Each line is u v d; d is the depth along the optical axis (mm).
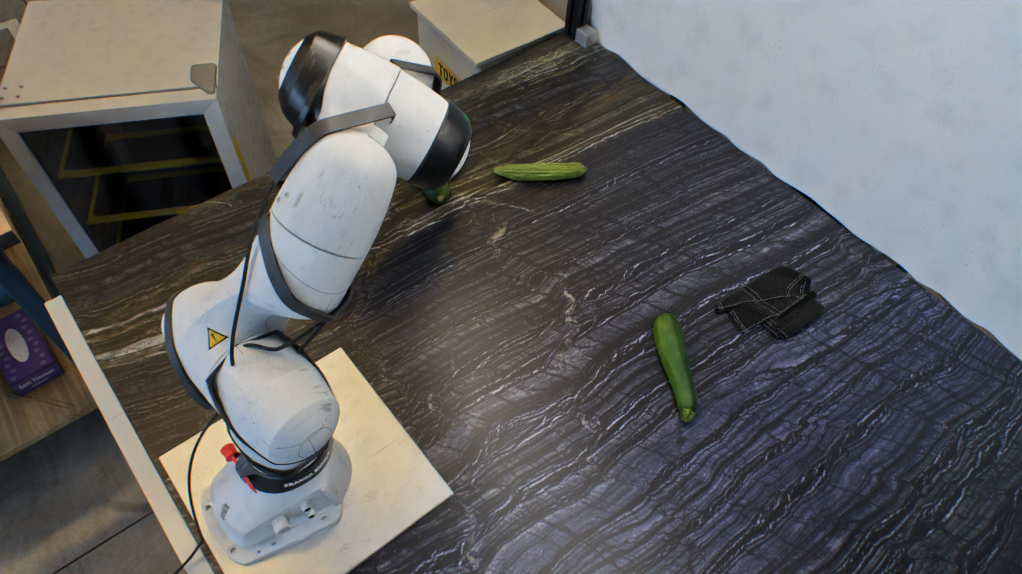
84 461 1958
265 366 755
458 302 1295
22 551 1812
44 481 1920
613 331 1275
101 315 1242
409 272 1328
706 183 1499
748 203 1472
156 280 1290
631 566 1041
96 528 1856
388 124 745
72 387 1884
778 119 1451
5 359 1852
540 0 2688
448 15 2490
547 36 2462
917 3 1117
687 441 1160
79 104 1544
